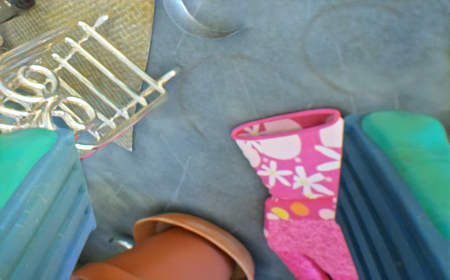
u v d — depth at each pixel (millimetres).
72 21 305
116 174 409
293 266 291
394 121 58
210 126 305
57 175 66
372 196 51
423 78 197
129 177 397
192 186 347
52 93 264
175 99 315
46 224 60
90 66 357
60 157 69
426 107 201
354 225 58
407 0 188
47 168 65
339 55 223
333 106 237
